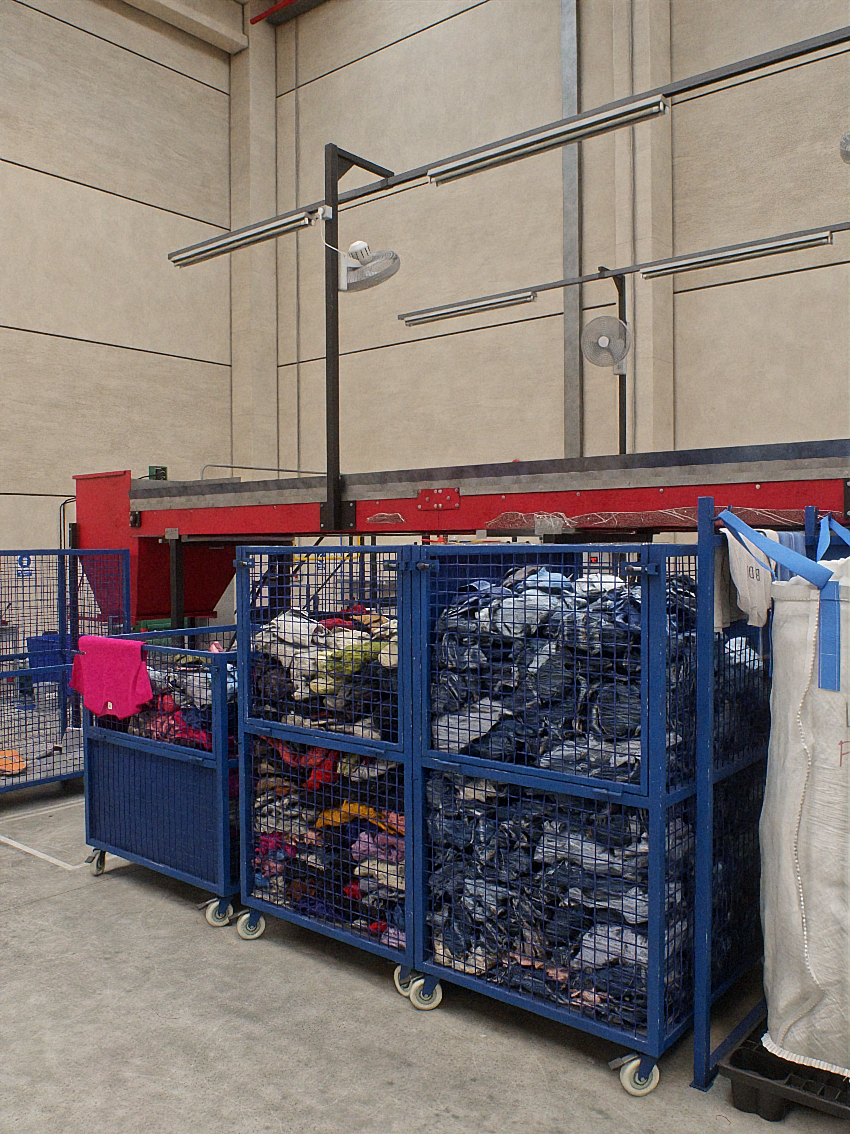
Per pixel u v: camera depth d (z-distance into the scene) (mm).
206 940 4171
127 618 6788
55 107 11456
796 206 8935
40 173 11325
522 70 10895
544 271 10776
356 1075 3093
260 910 4105
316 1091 3000
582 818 3059
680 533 9790
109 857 5287
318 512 5741
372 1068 3135
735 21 9257
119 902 4616
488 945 3342
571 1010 3130
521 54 10898
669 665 2930
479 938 3405
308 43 13186
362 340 12640
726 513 2912
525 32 10854
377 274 5626
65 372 11633
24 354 11214
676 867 3051
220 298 13483
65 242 11601
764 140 9112
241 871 4181
